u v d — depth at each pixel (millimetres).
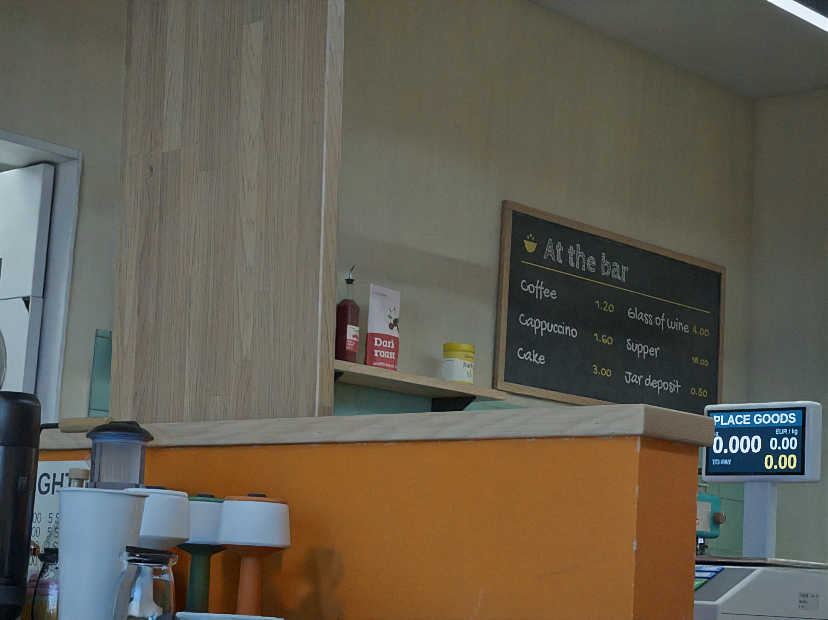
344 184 5481
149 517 1826
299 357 2217
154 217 2461
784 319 6980
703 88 6972
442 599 1828
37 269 4724
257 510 1866
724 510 6849
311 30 2268
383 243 5589
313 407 2188
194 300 2378
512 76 6116
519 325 6011
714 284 6889
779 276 7029
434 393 5547
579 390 6225
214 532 1939
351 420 1950
